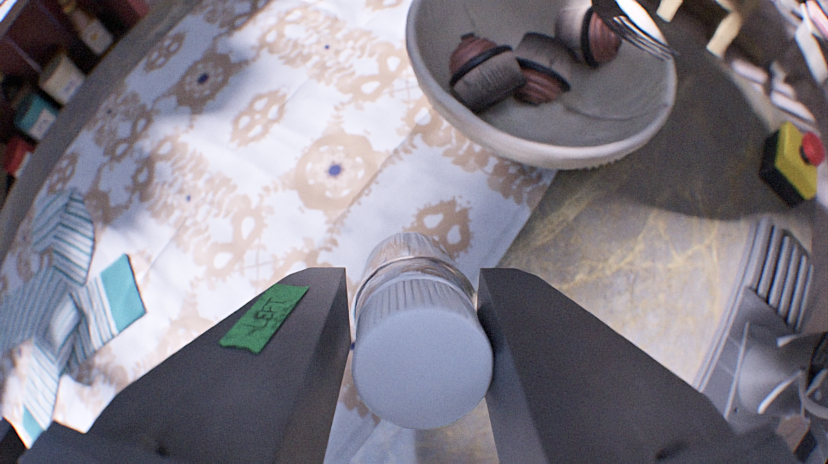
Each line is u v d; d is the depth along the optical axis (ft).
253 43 1.362
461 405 0.265
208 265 1.094
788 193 0.987
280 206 1.137
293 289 0.297
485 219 1.087
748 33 4.224
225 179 1.179
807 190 0.893
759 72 3.968
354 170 1.157
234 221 1.132
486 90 0.975
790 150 0.911
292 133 1.213
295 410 0.179
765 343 0.736
